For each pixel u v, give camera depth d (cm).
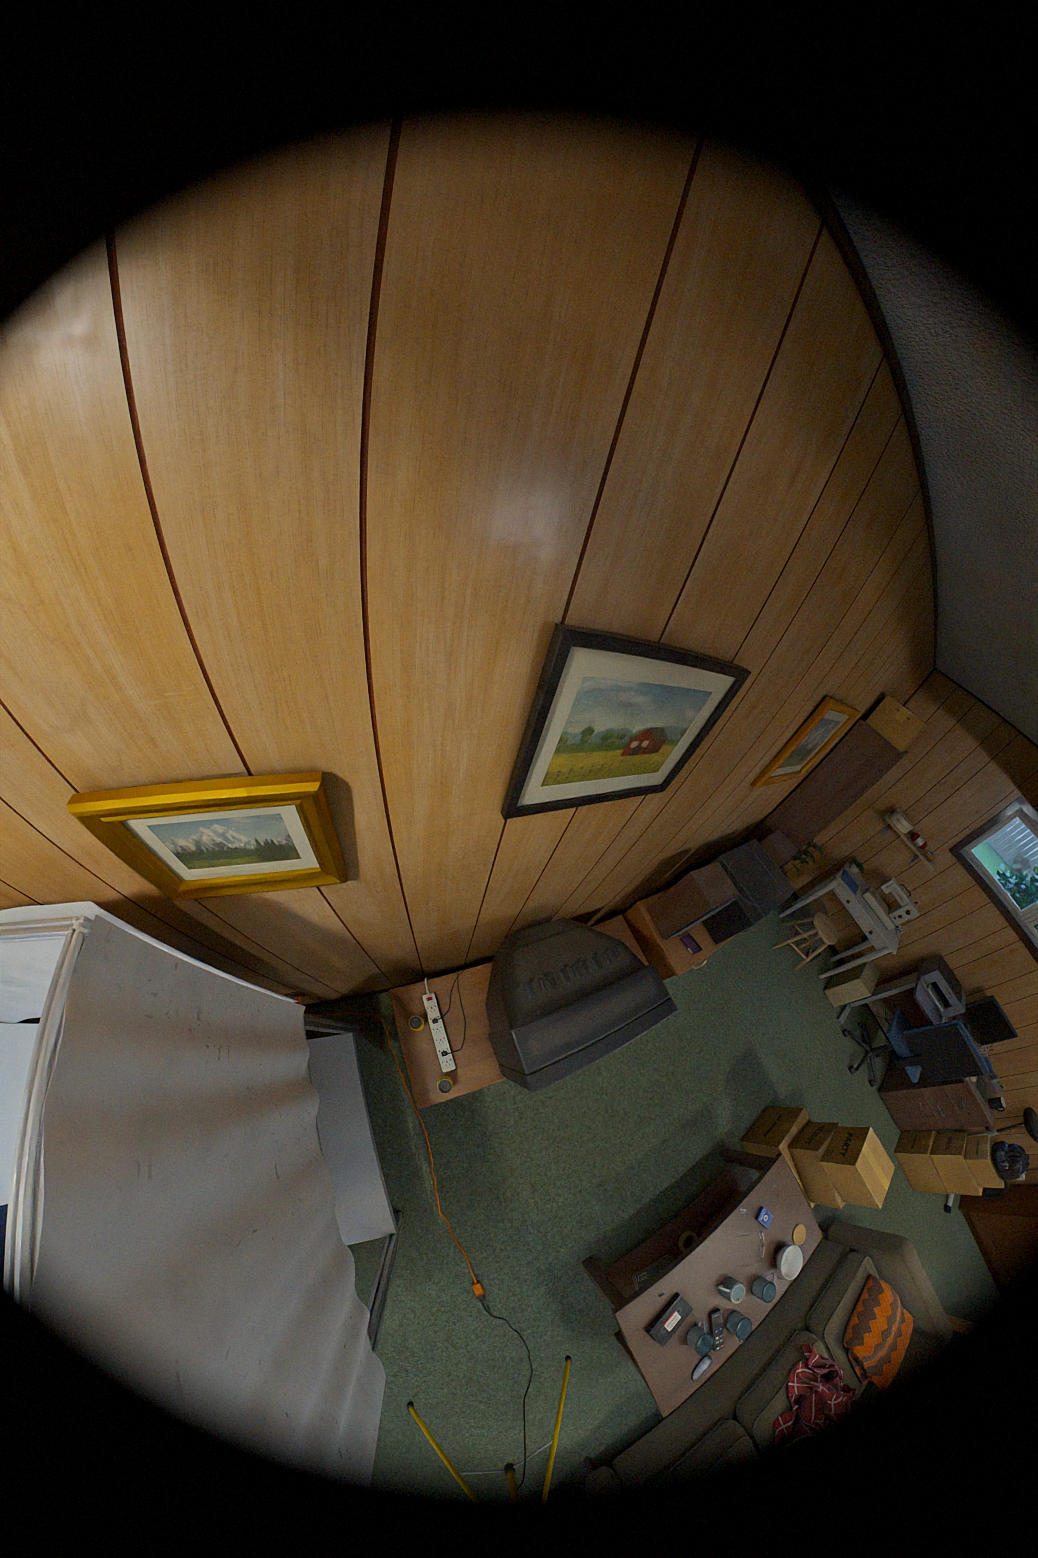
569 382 14.4
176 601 16.9
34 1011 31.1
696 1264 49.9
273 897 53.4
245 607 20.3
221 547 16.0
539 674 38.6
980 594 34.0
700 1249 54.1
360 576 22.9
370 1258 60.1
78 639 13.6
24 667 11.4
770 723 73.9
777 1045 151.9
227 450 11.2
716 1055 147.4
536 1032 69.3
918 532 31.6
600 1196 92.0
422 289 7.2
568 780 57.9
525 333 10.9
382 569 23.2
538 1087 59.8
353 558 21.5
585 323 10.5
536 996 78.1
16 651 10.3
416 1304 49.1
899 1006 138.1
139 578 13.9
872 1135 62.3
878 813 175.6
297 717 30.6
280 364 8.5
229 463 11.9
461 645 32.0
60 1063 9.8
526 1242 74.9
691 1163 102.8
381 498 18.5
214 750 28.4
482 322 9.8
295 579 20.7
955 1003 94.9
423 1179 90.0
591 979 83.4
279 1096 42.5
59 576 9.8
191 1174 16.2
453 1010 106.6
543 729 44.8
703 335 10.9
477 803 54.5
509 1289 58.5
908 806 152.3
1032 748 68.4
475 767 47.6
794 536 30.3
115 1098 13.5
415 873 65.2
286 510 16.3
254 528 16.2
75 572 10.5
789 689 63.7
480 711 39.9
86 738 19.0
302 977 95.3
